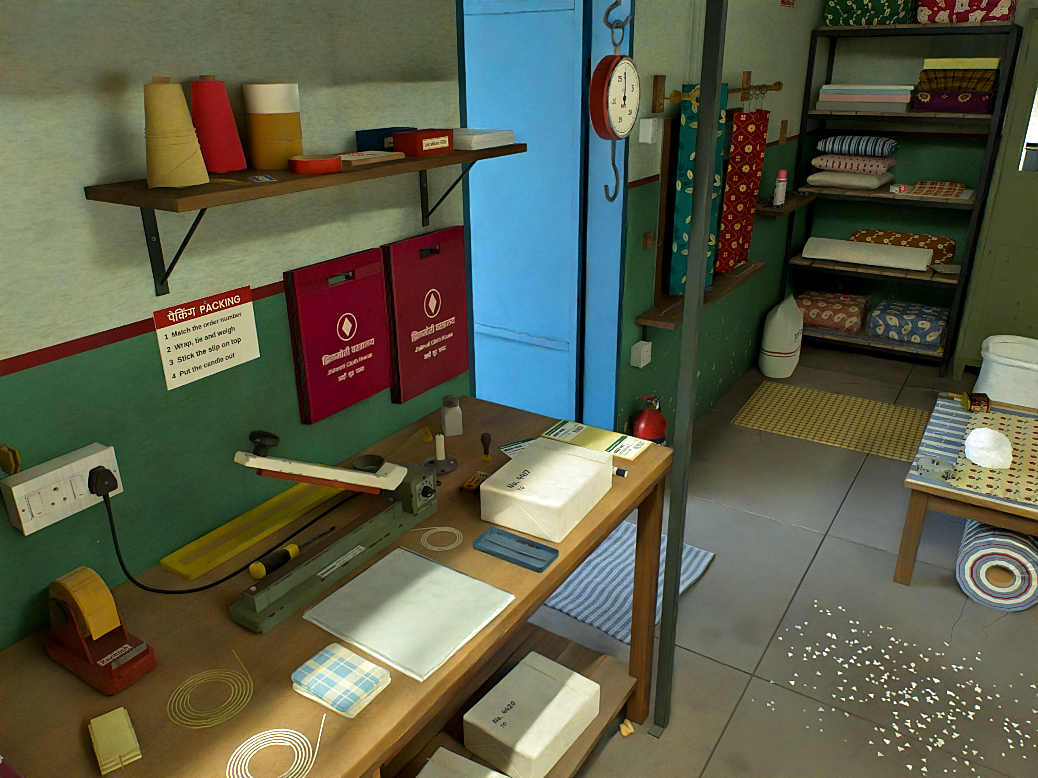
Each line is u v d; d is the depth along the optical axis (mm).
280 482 1727
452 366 2119
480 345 3469
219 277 1490
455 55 1929
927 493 2652
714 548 3025
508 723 1900
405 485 1573
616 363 3113
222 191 1185
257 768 1060
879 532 3117
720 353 4224
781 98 4220
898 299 5075
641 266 3121
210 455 1555
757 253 4427
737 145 3434
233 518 1636
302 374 1687
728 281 3668
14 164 1155
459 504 1687
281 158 1413
